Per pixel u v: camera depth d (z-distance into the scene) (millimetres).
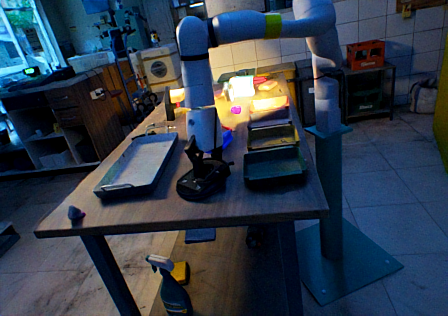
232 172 790
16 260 2020
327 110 1166
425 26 2809
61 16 8464
